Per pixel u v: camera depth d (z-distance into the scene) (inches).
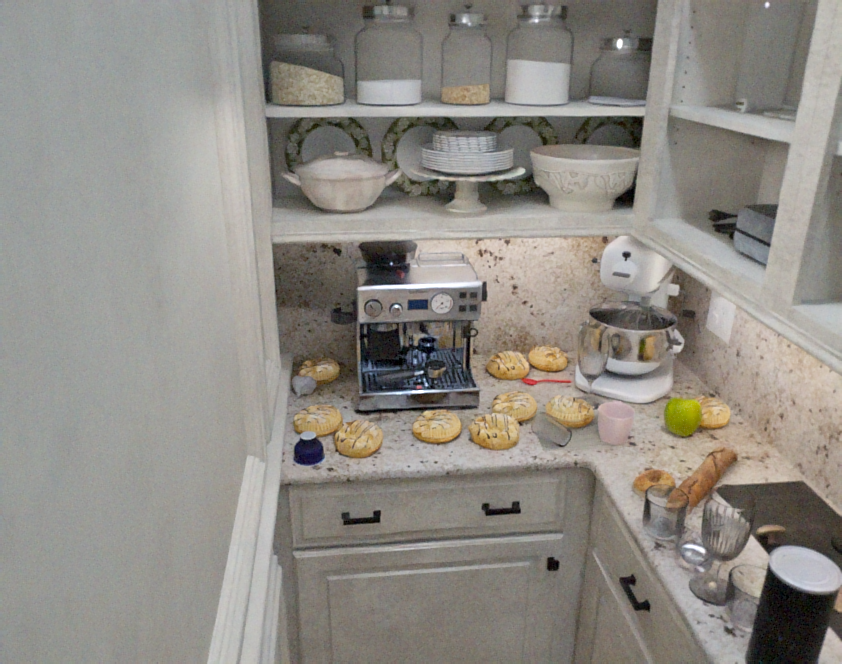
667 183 70.39
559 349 88.37
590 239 86.29
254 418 54.67
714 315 80.04
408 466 67.13
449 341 79.79
